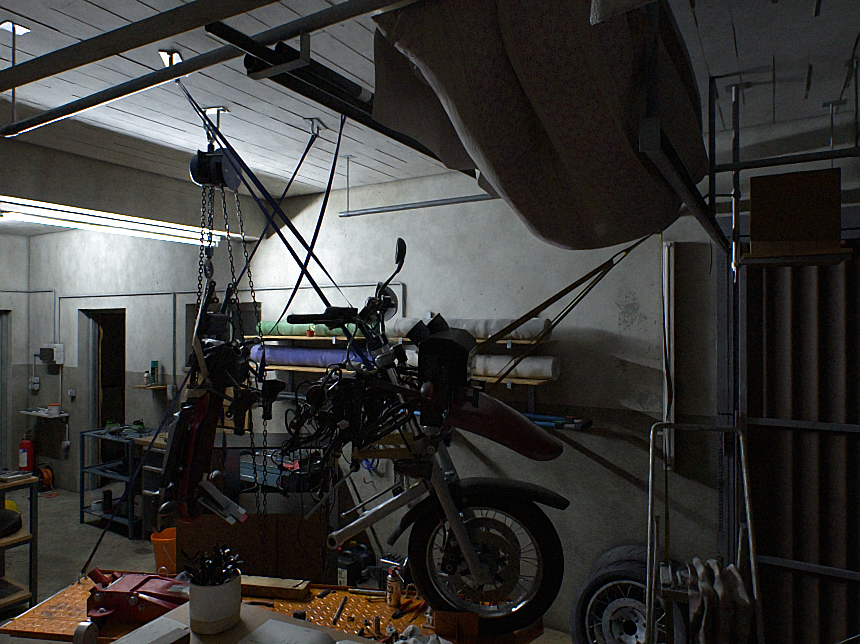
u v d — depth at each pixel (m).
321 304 4.505
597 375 3.397
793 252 2.317
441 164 3.712
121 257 5.900
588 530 3.420
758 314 2.979
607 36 1.074
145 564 4.468
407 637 2.374
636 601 2.995
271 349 4.455
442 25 1.148
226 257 5.077
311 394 2.358
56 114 1.819
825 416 2.829
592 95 1.160
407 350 3.902
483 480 2.385
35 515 3.766
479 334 3.570
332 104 1.572
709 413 3.088
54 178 3.394
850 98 2.614
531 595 2.378
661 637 3.208
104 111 2.784
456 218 3.890
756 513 2.979
